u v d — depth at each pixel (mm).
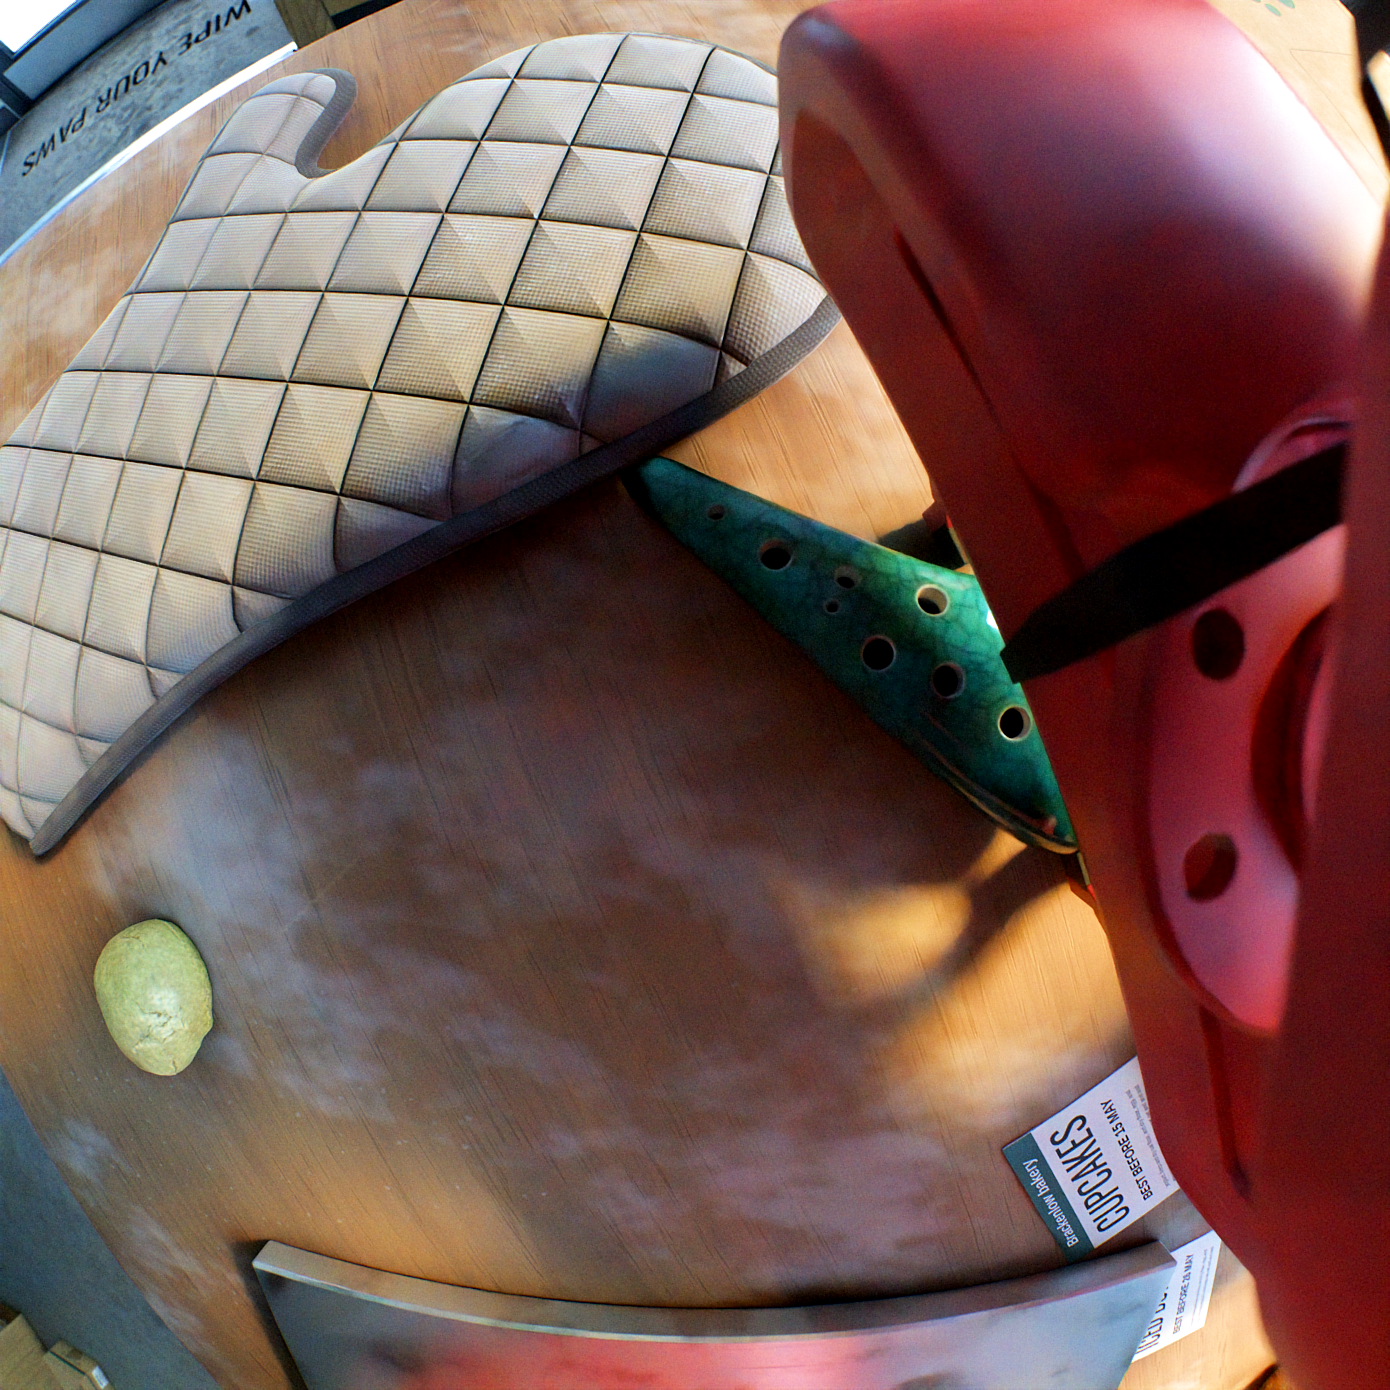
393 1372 150
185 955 158
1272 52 98
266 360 140
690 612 167
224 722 167
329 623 167
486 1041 167
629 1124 167
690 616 167
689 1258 167
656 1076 167
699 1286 166
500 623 167
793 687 167
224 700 167
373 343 140
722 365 146
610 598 167
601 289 140
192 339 140
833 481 167
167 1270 166
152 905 166
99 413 139
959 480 100
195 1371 1056
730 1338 152
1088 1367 151
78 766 146
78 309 167
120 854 167
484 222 140
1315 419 51
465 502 147
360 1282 156
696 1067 167
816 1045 167
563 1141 167
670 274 140
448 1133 167
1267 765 52
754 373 150
